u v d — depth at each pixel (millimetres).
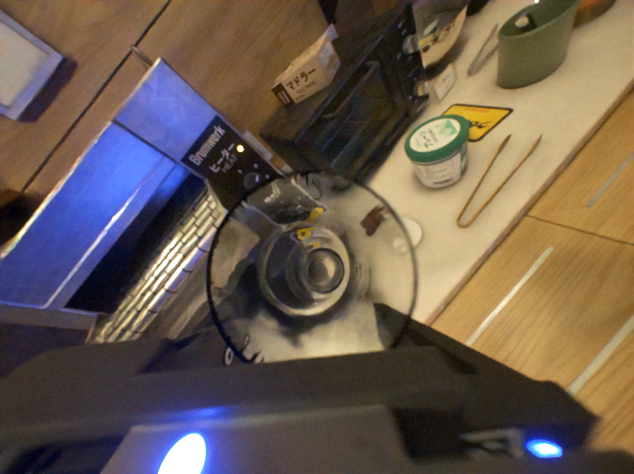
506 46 360
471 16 595
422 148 341
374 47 382
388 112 543
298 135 398
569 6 325
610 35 342
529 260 305
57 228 224
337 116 366
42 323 256
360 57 390
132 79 475
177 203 400
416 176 443
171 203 444
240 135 275
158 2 445
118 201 240
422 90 465
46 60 400
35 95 413
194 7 475
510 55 364
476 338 298
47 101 429
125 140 221
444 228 355
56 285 246
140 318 215
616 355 226
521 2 501
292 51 613
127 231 475
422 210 396
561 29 320
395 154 513
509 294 300
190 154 256
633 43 317
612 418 211
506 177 323
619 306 240
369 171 542
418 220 391
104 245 249
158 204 571
